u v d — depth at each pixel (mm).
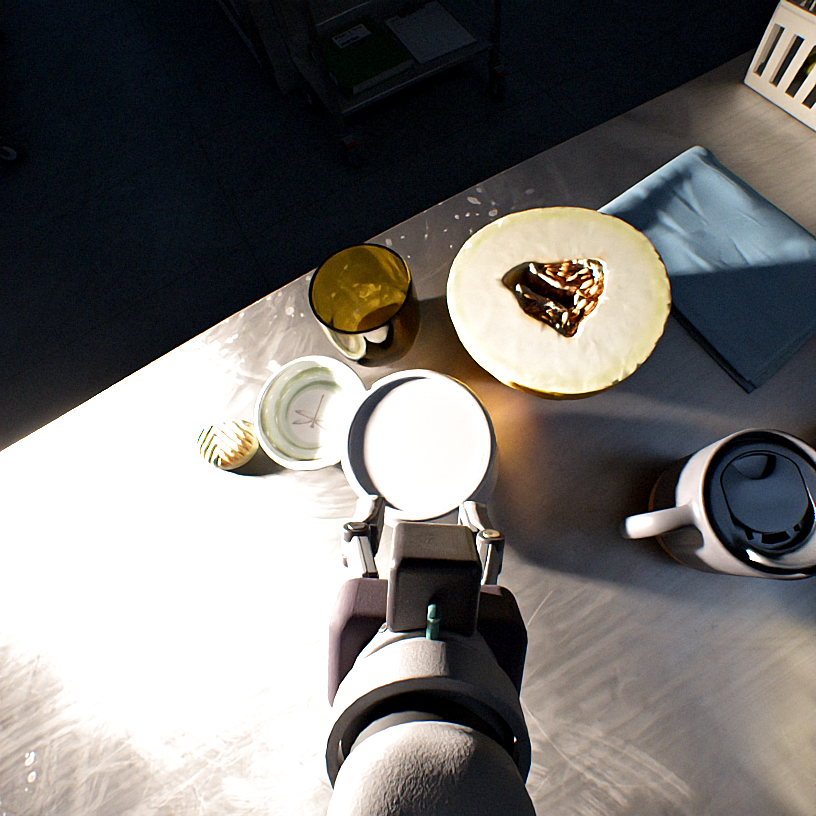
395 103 1703
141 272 1565
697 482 257
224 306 1472
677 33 1688
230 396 421
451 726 84
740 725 294
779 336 375
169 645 352
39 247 1674
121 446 416
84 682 349
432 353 413
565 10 1799
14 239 1706
